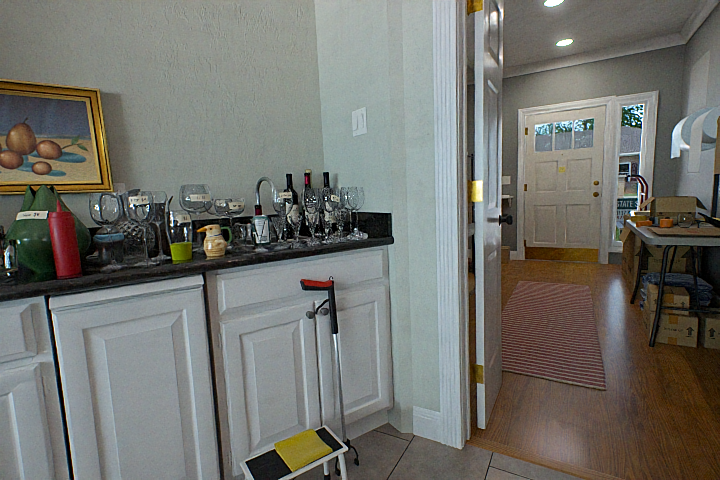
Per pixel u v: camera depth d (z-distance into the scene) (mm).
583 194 5106
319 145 2065
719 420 1781
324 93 2003
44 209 1116
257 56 1845
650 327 2624
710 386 2062
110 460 1136
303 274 1445
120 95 1556
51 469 1077
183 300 1203
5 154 1369
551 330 2874
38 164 1418
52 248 1101
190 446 1258
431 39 1481
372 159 1713
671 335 2576
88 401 1089
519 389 2083
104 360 1104
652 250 3468
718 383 2089
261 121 1879
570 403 1938
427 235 1595
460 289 1556
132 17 1560
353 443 1700
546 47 4589
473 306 3529
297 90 1971
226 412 1345
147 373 1165
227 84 1778
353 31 1728
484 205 1632
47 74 1432
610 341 2656
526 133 5336
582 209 5138
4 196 1394
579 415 1839
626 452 1588
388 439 1716
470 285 3463
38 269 1127
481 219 1622
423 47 1500
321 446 1336
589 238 5142
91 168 1502
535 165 5343
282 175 1962
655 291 2658
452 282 1553
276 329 1409
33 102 1395
